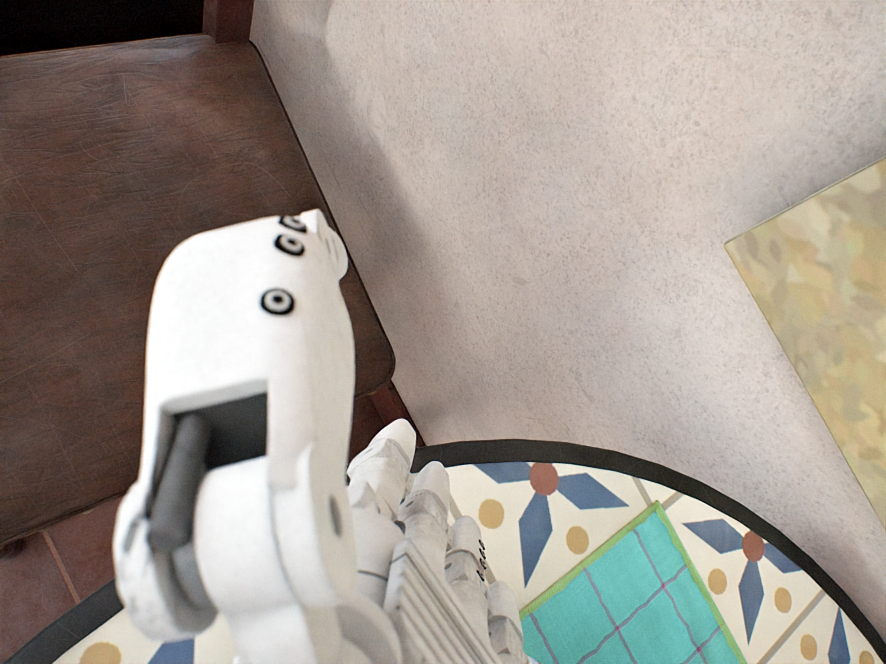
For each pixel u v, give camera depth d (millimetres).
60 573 837
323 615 59
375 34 652
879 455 347
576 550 327
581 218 516
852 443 357
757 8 341
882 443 343
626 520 344
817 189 354
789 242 342
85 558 853
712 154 398
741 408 459
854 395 345
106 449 495
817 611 379
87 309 523
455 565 172
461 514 308
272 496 53
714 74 376
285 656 54
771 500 470
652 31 398
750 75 359
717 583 356
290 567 50
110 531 874
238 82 635
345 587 55
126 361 521
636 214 468
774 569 375
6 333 494
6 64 555
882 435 341
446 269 725
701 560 356
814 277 338
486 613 160
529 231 577
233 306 63
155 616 51
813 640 371
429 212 705
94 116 571
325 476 58
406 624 73
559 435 670
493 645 164
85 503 490
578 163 495
